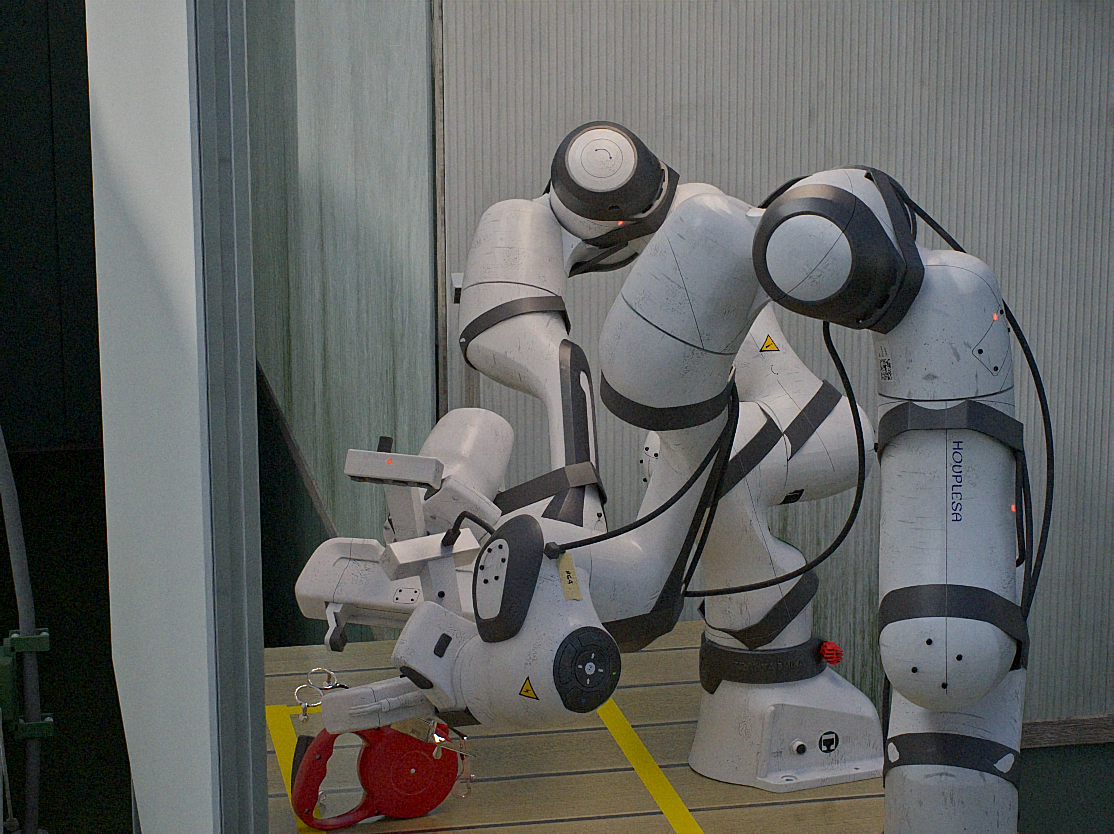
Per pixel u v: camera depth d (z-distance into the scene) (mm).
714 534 2826
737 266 2252
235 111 1663
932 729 2305
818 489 2857
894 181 2303
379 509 4008
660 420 2303
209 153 1665
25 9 7603
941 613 2180
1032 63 3414
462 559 2497
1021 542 2229
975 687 2186
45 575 6622
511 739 3016
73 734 5504
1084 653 3599
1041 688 3598
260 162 5628
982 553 2212
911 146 3407
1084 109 3440
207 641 1730
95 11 2884
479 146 3304
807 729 2877
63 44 7632
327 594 2669
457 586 2481
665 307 2262
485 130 3301
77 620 6261
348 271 4243
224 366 1696
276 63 5205
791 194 2181
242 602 1736
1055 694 3604
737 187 3376
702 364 2280
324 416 4671
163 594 2165
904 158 3409
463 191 3312
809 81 3365
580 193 2860
